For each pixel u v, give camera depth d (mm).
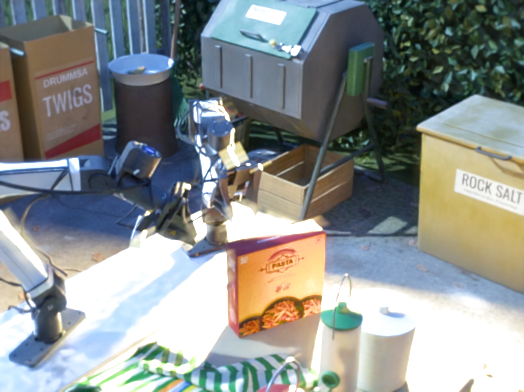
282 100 3278
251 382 1534
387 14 3794
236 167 1759
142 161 1547
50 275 1637
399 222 3542
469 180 2999
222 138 1761
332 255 3296
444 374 1572
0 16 3926
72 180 1521
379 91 3989
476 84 3588
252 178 1781
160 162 4122
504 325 2865
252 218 2181
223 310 1766
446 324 2872
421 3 3568
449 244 3193
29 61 3544
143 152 1542
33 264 1596
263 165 3626
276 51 3215
